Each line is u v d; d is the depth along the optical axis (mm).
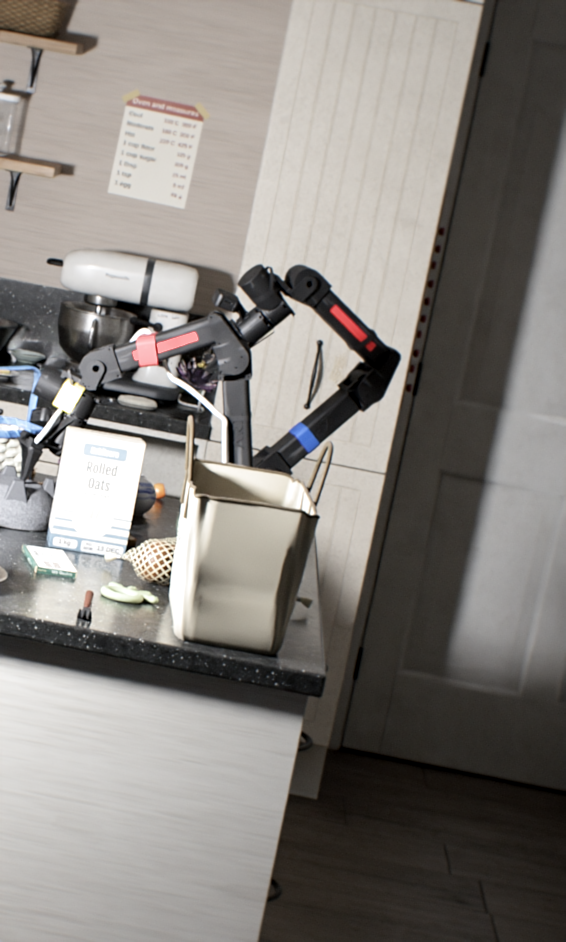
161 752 4116
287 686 4059
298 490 4353
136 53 6898
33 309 7025
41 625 4077
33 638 4082
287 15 6847
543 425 6982
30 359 6927
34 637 4081
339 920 5756
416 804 6781
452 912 5955
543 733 7128
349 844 6328
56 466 6501
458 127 6850
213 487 4383
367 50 6260
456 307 6948
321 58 6271
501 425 6992
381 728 7165
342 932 5680
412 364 6970
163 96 6911
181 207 6957
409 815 6669
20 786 4146
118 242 6989
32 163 6740
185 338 4735
